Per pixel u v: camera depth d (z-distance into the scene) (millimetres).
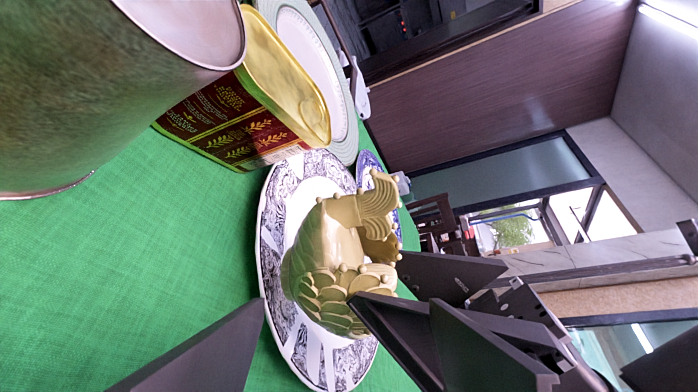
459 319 92
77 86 74
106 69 70
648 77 2544
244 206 232
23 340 106
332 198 171
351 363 289
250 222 234
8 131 81
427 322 150
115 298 136
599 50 2740
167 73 75
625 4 2450
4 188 104
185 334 162
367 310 160
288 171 266
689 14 2017
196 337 73
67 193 129
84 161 105
